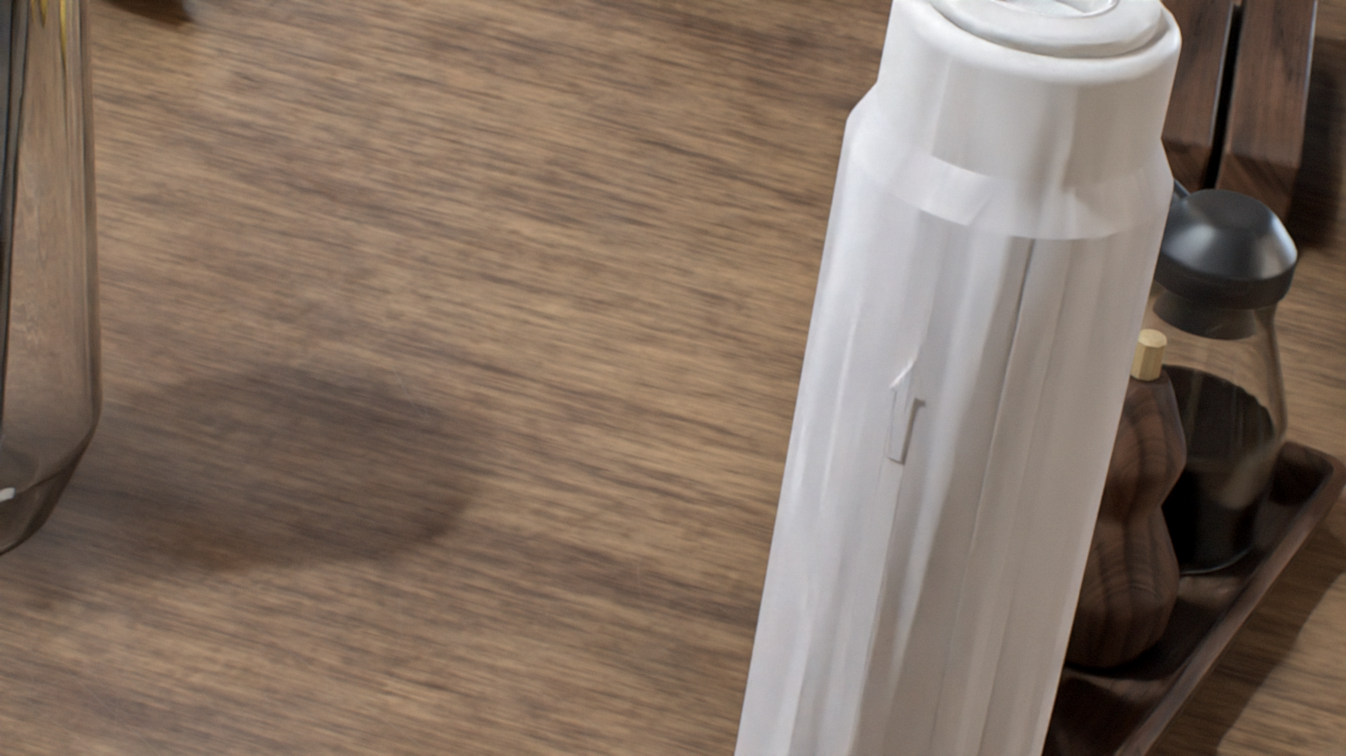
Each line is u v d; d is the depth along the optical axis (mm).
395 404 1023
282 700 898
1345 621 994
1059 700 933
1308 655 977
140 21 1206
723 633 949
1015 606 768
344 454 997
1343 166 1236
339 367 1036
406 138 1161
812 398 765
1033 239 717
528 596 951
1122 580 931
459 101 1188
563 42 1236
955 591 762
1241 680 963
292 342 1044
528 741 898
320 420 1011
